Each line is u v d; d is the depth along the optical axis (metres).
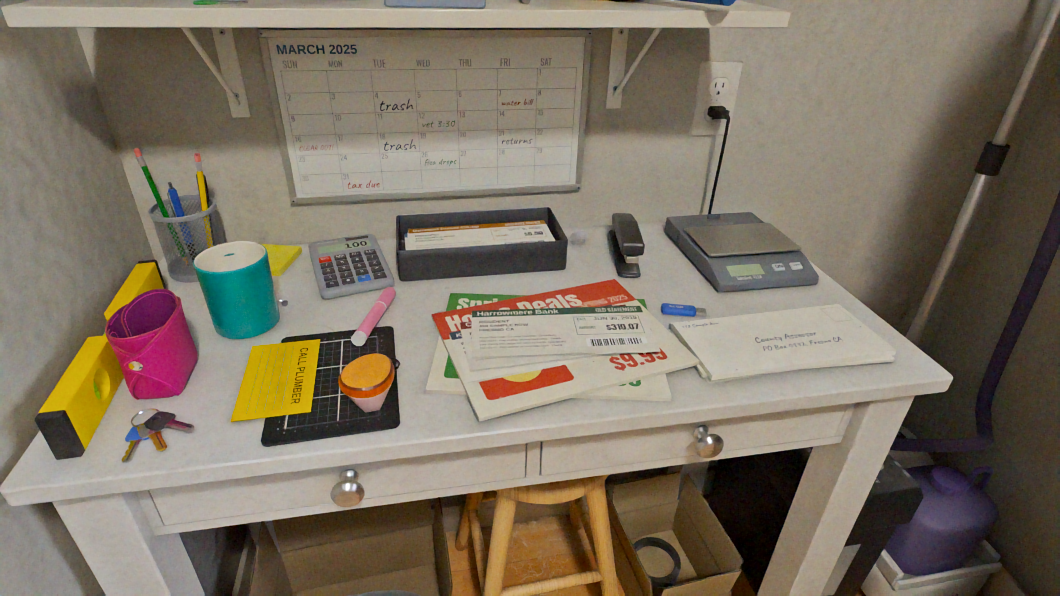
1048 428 1.097
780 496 1.097
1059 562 1.096
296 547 1.144
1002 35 0.980
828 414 0.735
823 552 0.866
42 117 0.655
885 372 0.690
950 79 1.004
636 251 0.840
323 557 1.177
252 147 0.848
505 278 0.856
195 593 0.719
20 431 0.582
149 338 0.578
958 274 1.243
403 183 0.909
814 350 0.698
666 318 0.776
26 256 0.611
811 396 0.654
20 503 0.527
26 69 0.634
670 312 0.779
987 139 1.081
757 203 1.058
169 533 0.632
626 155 0.963
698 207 1.039
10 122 0.603
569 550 1.309
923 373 0.690
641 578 1.102
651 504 1.289
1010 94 1.041
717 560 1.168
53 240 0.658
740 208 1.057
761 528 1.177
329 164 0.873
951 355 1.289
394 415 0.603
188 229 0.789
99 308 0.740
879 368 0.696
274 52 0.784
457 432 0.590
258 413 0.599
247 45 0.781
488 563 0.989
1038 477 1.122
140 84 0.781
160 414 0.592
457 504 1.304
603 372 0.656
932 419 1.351
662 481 1.268
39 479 0.528
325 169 0.876
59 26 0.556
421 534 1.211
